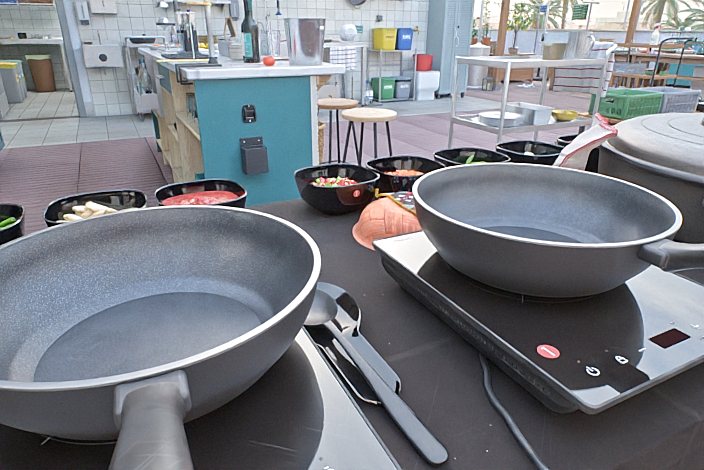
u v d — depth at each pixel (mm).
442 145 4873
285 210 963
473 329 507
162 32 6297
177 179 3607
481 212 724
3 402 280
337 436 352
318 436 351
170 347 439
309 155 2443
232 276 536
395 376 489
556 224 702
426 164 1075
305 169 995
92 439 329
